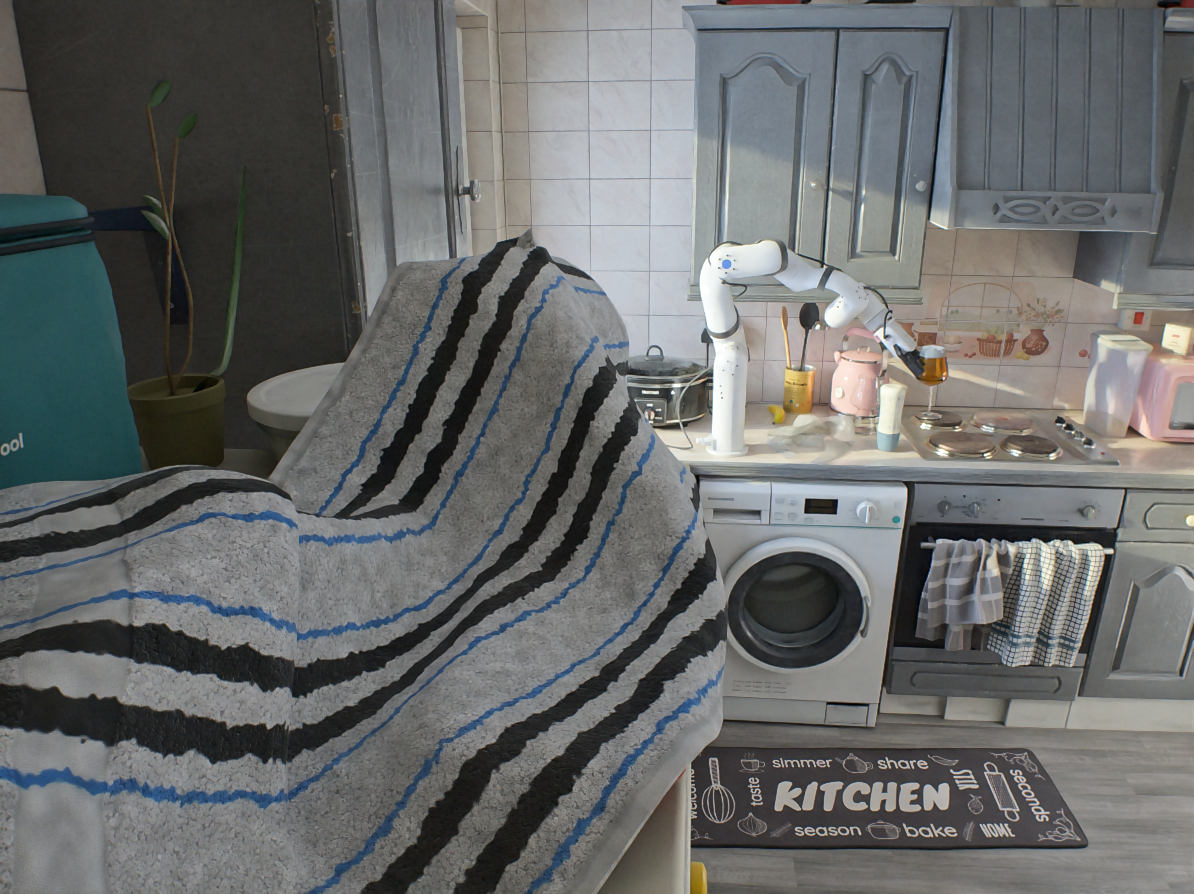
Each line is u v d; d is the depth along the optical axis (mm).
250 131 745
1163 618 2412
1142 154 2161
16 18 730
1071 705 2576
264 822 286
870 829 2223
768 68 2281
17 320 394
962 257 2699
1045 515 2342
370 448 507
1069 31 2163
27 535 304
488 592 434
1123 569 2372
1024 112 2188
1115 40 2152
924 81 2248
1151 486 2263
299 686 350
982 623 2319
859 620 2439
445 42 1020
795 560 2395
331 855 298
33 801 209
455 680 361
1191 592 2375
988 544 2333
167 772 256
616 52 2599
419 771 314
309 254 779
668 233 2774
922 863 2117
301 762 330
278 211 768
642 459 475
